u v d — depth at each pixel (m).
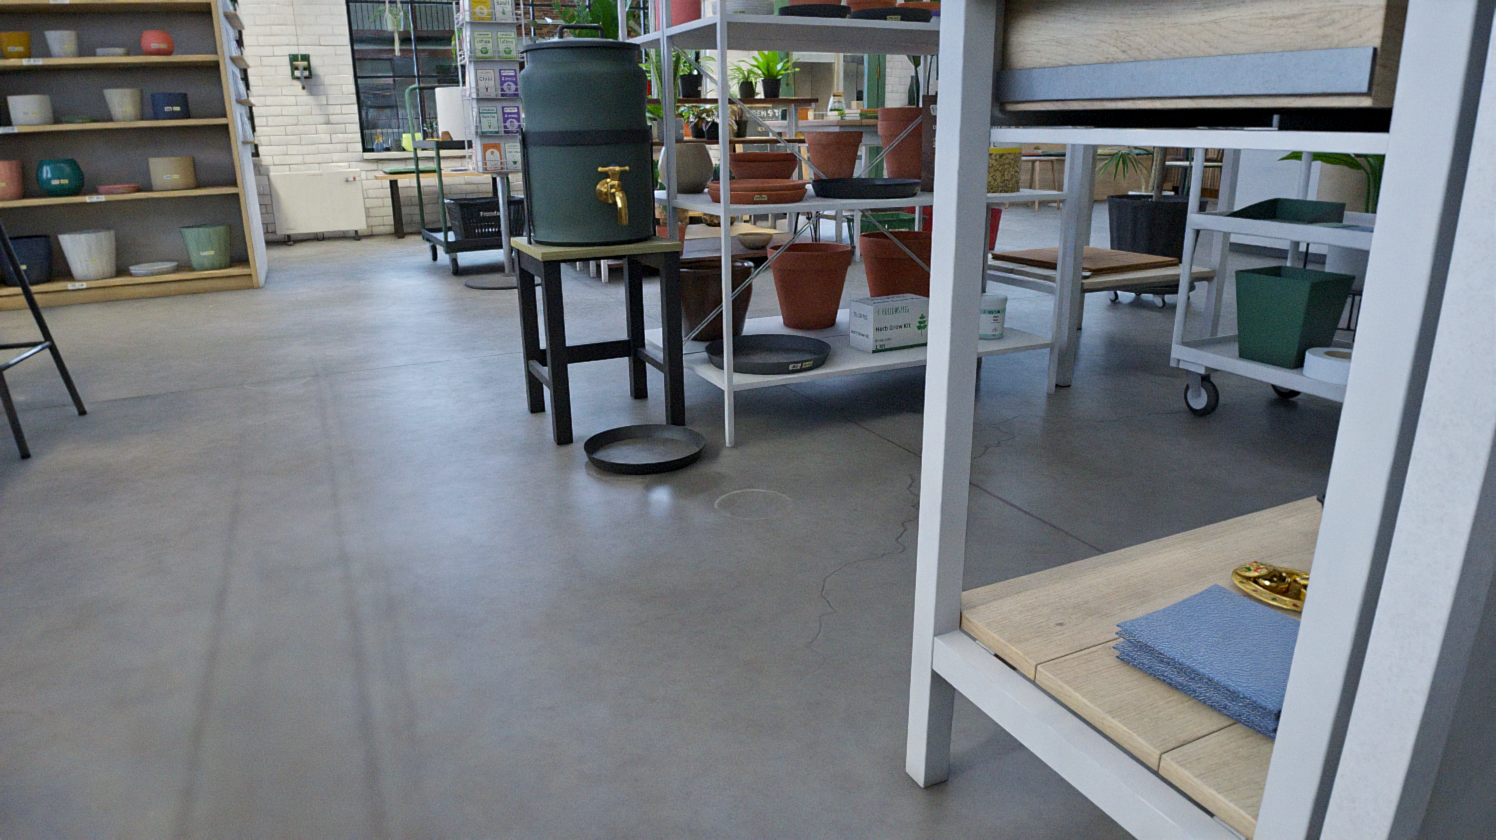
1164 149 3.723
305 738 1.149
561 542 1.701
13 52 3.992
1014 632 0.956
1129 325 3.461
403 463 2.117
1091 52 0.745
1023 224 7.006
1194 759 0.755
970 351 0.904
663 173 2.494
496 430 2.341
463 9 4.066
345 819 1.010
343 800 1.040
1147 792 0.747
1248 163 5.257
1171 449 2.137
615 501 1.886
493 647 1.356
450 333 3.478
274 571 1.596
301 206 6.447
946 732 1.041
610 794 1.051
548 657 1.329
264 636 1.387
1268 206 2.333
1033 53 0.804
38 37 4.227
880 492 1.913
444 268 5.151
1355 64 0.548
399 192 6.968
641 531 1.744
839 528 1.745
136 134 4.514
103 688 1.250
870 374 2.817
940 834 0.982
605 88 2.056
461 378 2.840
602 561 1.625
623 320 3.658
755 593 1.507
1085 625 0.966
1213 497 1.858
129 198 4.276
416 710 1.207
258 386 2.789
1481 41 0.452
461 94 4.402
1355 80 0.550
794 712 1.197
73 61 4.031
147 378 2.908
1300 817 0.604
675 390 2.316
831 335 2.648
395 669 1.300
